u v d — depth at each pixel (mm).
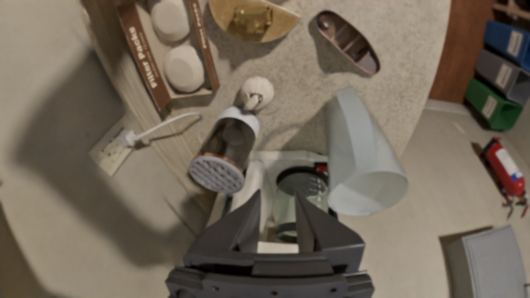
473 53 535
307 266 54
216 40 252
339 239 65
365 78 249
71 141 185
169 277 54
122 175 294
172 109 382
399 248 413
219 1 183
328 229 74
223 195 353
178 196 477
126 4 163
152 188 378
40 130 130
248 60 272
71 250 162
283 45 243
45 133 139
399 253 402
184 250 483
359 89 267
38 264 98
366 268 405
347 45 207
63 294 119
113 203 267
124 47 233
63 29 126
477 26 395
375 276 379
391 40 190
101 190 243
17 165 94
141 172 345
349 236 66
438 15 127
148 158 367
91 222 213
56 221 148
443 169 552
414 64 201
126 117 294
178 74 268
